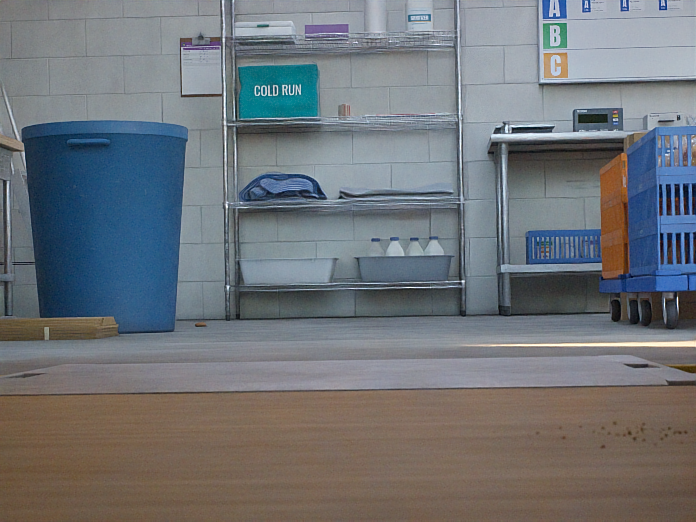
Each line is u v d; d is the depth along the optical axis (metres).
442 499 0.831
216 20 8.686
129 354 3.207
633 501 0.809
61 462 1.060
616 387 1.786
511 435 1.201
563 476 0.925
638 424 1.280
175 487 0.906
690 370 2.280
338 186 8.631
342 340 3.967
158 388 1.849
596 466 0.975
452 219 8.594
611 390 1.732
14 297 8.715
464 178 8.595
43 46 8.735
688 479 0.899
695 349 2.909
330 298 8.621
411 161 8.612
